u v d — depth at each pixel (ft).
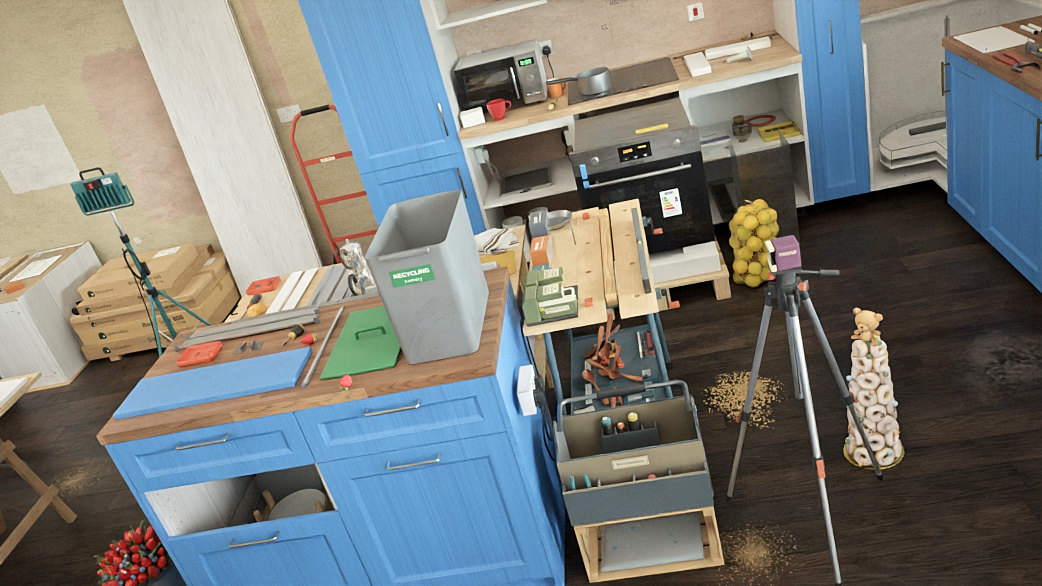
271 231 17.586
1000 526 8.460
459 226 8.076
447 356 7.972
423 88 14.522
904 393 10.538
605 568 9.095
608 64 16.136
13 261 18.483
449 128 14.803
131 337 17.081
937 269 12.808
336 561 9.040
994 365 10.587
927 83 15.889
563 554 9.478
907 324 11.777
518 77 14.931
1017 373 10.356
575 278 9.660
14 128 17.425
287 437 8.252
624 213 10.939
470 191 15.343
